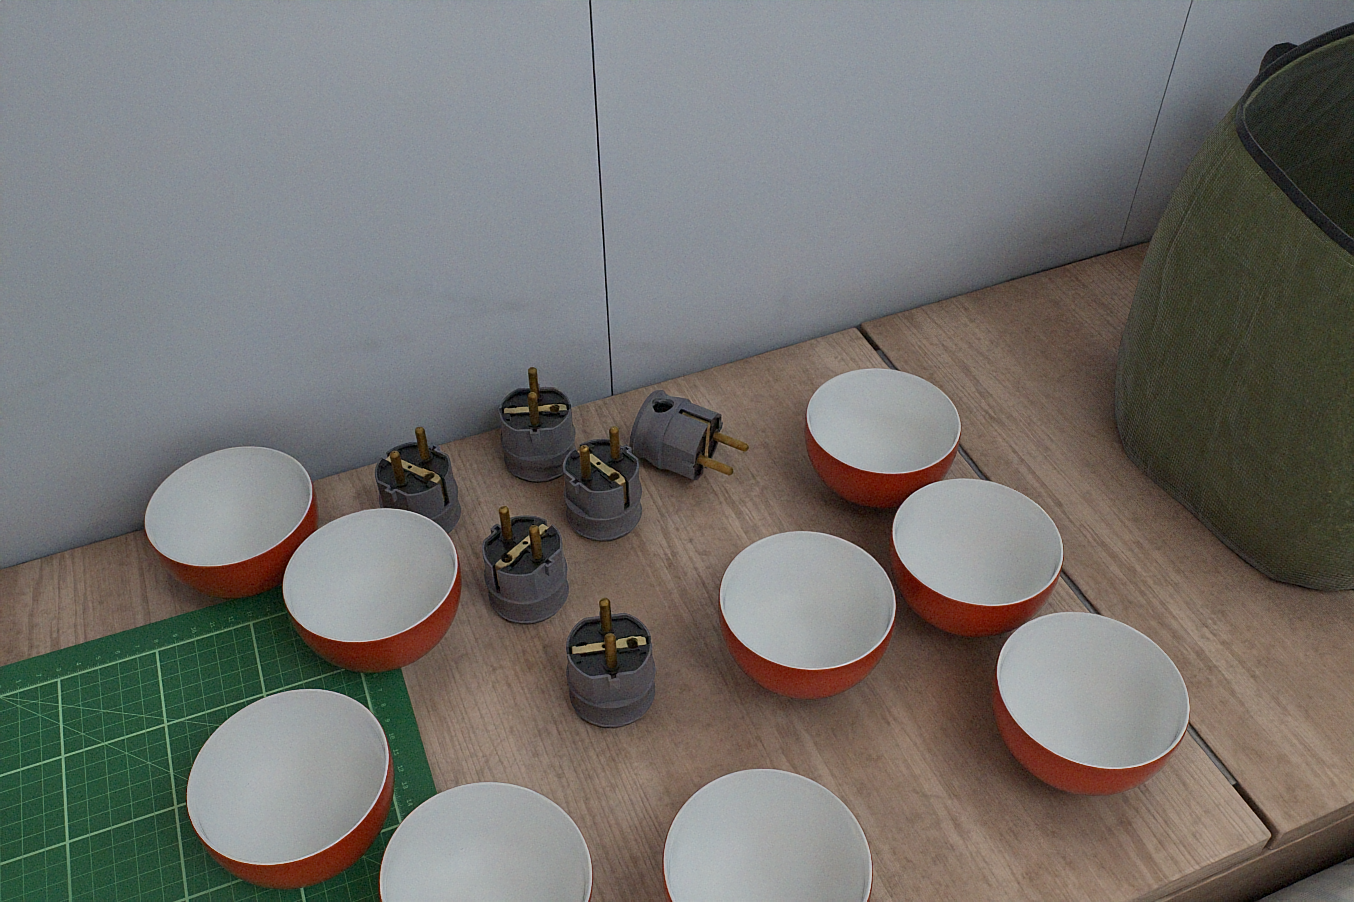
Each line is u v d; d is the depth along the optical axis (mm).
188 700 658
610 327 797
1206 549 729
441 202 690
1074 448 789
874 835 604
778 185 775
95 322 656
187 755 635
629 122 703
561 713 654
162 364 688
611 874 591
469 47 637
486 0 624
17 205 600
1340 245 600
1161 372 733
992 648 681
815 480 771
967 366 845
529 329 773
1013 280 912
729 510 754
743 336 849
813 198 793
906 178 813
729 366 848
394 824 607
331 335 719
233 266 666
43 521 726
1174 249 706
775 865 581
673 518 750
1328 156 822
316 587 677
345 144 645
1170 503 755
